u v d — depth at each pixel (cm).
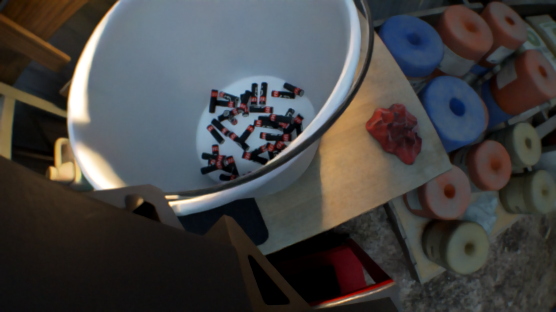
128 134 24.1
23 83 39.4
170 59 29.0
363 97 43.4
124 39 20.3
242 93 44.1
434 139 41.9
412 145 38.7
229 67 39.3
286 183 33.9
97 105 19.2
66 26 37.0
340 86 14.3
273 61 38.6
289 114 41.6
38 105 34.8
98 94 19.3
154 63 26.9
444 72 81.8
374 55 44.2
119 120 22.8
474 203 108.4
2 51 18.8
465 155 93.8
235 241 6.9
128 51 21.9
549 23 83.6
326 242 125.4
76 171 49.8
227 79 42.3
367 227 124.8
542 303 109.6
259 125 41.4
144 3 19.2
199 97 40.3
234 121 41.8
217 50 34.0
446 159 41.4
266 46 34.7
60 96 56.0
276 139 40.2
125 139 23.2
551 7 83.6
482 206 104.0
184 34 27.4
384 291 46.2
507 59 97.3
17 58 23.2
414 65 62.8
